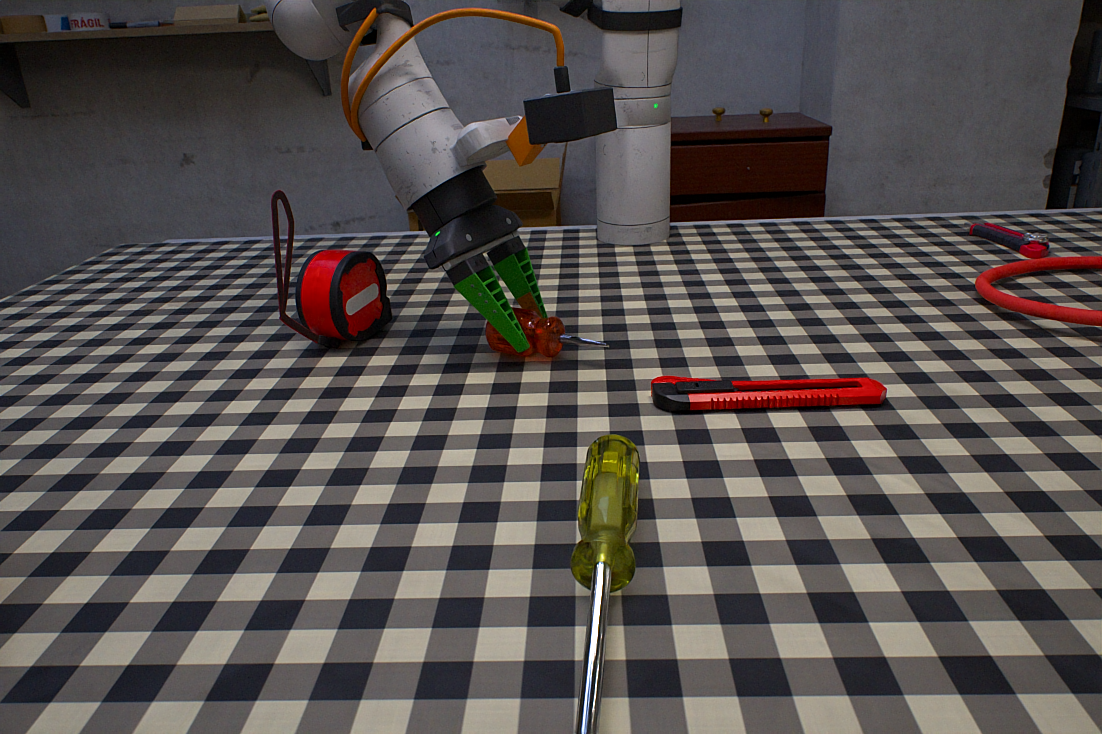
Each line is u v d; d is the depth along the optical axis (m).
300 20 0.622
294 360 0.701
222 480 0.513
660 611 0.381
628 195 1.000
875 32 2.118
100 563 0.435
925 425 0.542
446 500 0.480
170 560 0.435
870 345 0.678
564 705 0.330
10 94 2.579
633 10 0.919
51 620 0.393
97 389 0.659
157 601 0.403
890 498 0.462
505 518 0.459
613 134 0.980
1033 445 0.511
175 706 0.339
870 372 0.626
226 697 0.342
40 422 0.605
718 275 0.884
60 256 2.841
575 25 2.487
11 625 0.391
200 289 0.918
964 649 0.350
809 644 0.357
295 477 0.512
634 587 0.398
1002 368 0.623
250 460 0.536
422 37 2.520
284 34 0.632
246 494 0.496
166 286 0.935
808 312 0.760
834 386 0.588
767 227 1.080
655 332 0.728
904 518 0.443
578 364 0.666
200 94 2.614
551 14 2.479
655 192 1.004
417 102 0.630
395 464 0.523
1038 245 0.900
